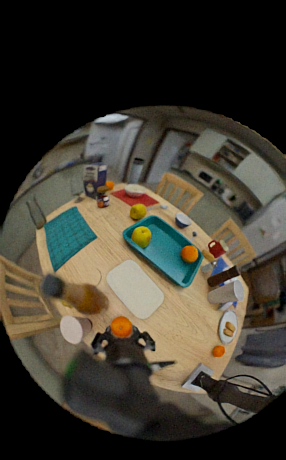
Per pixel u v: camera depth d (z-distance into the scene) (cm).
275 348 23.1
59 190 45.4
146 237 31.6
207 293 41.6
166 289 34.8
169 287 35.5
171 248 42.1
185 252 37.2
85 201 34.1
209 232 172.4
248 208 99.2
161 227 43.2
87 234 29.0
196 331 32.9
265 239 93.2
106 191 29.4
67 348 45.5
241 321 45.8
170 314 31.9
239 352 58.4
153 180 226.9
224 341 34.2
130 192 41.2
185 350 28.4
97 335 15.2
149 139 71.5
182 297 36.0
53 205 54.9
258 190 65.9
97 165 17.5
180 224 47.8
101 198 30.8
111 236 33.8
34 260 49.3
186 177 115.0
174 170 112.7
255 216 98.7
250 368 32.5
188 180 118.5
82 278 24.6
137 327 23.9
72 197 78.2
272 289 80.2
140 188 47.9
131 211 37.3
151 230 41.8
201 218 162.3
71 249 24.6
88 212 32.9
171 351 26.7
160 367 10.5
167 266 37.9
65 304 15.6
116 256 31.9
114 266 30.5
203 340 32.4
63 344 44.8
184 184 59.4
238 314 46.4
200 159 95.8
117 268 29.4
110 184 38.7
